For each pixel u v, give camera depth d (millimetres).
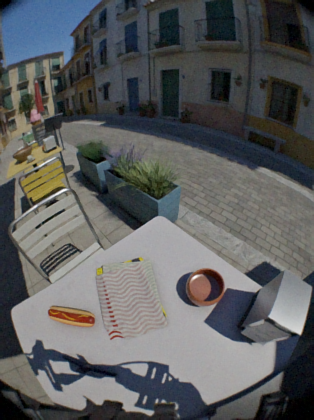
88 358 215
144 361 225
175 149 3141
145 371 203
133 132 4381
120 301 335
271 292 235
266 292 262
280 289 208
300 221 1453
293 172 2582
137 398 138
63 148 3631
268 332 184
